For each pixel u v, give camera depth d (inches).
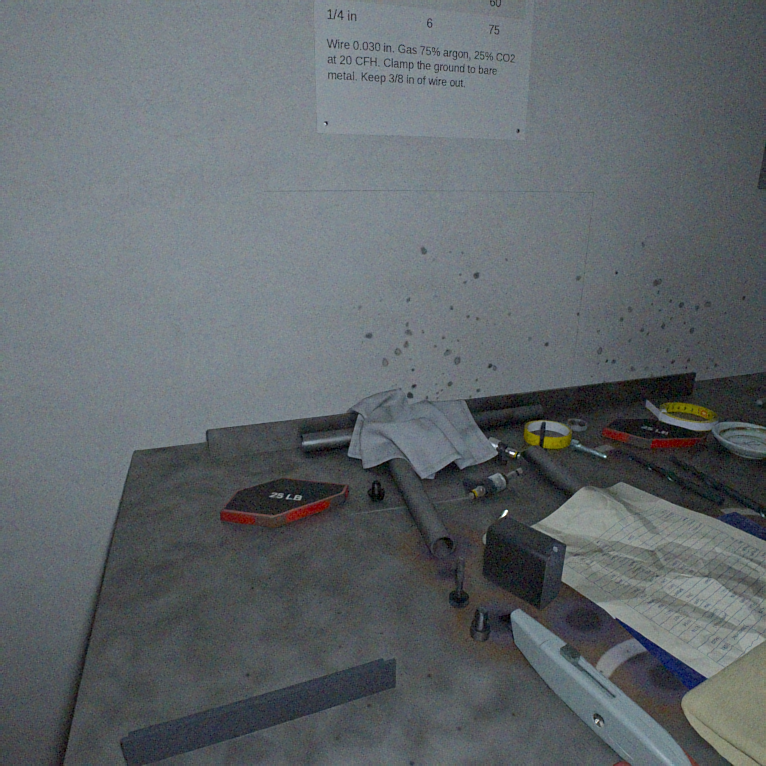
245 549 21.17
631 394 35.29
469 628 17.39
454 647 16.66
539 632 15.59
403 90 27.74
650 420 31.44
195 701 14.77
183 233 26.99
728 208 36.43
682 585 18.88
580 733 13.88
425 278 31.57
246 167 26.86
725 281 38.44
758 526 22.17
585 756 13.29
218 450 28.14
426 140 29.03
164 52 24.22
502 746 13.59
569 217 33.04
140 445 29.82
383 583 19.40
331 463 27.77
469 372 34.50
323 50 26.04
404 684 15.39
